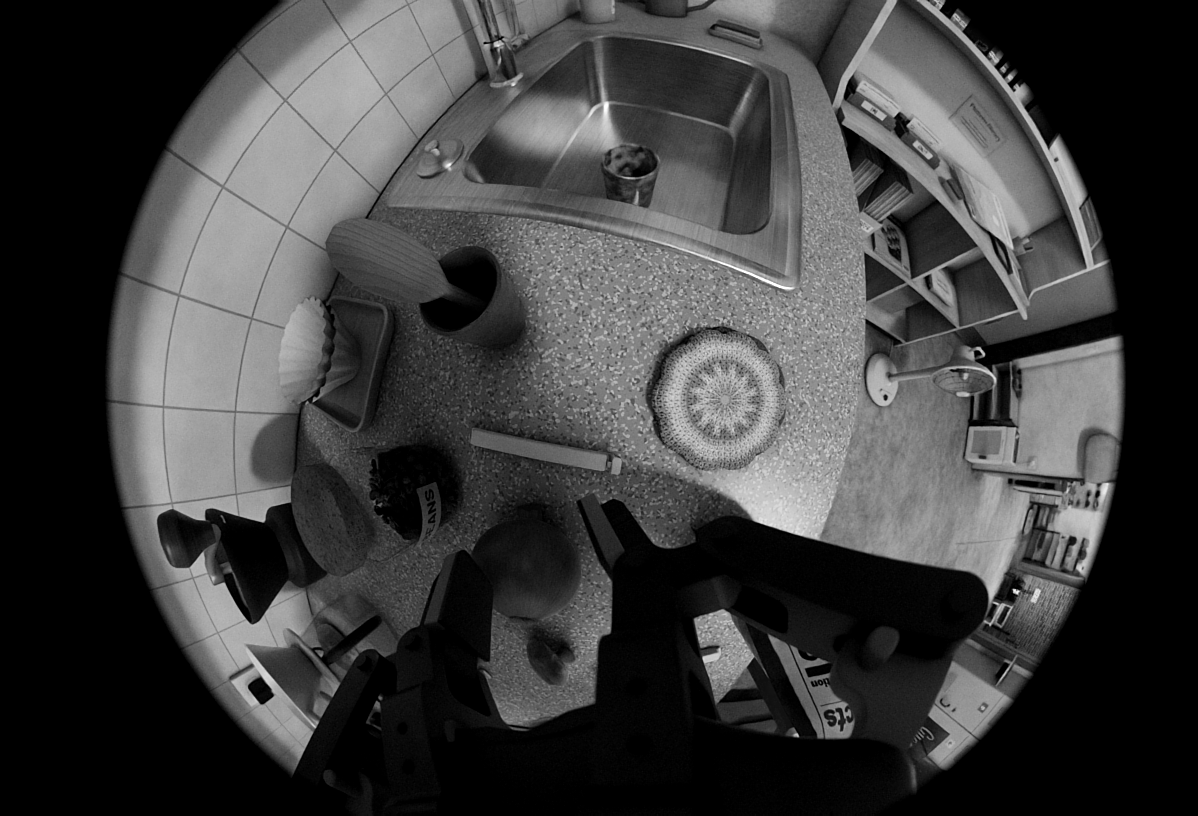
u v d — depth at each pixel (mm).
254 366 142
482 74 262
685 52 283
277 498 178
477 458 214
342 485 103
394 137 210
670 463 212
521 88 254
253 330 133
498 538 154
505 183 333
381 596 200
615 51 310
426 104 218
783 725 167
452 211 236
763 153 267
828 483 208
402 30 92
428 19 104
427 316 153
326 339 154
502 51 194
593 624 199
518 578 136
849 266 226
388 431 217
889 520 1034
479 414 217
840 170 240
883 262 685
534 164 373
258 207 89
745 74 290
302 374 174
